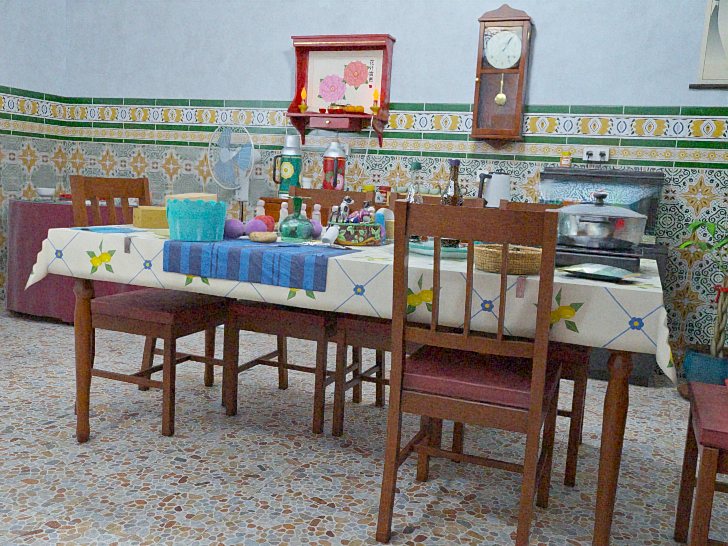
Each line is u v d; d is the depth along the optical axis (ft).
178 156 15.944
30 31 15.839
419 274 6.063
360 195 9.720
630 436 9.290
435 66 13.546
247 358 12.063
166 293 9.333
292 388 10.506
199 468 7.496
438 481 7.520
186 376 10.805
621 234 6.641
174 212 7.075
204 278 6.893
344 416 9.401
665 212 12.289
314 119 13.856
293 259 6.493
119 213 13.751
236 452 7.981
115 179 9.166
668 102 12.107
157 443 8.111
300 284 6.477
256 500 6.838
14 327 13.328
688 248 12.216
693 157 12.031
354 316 8.513
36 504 6.515
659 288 5.606
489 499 7.161
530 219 5.351
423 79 13.662
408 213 5.712
